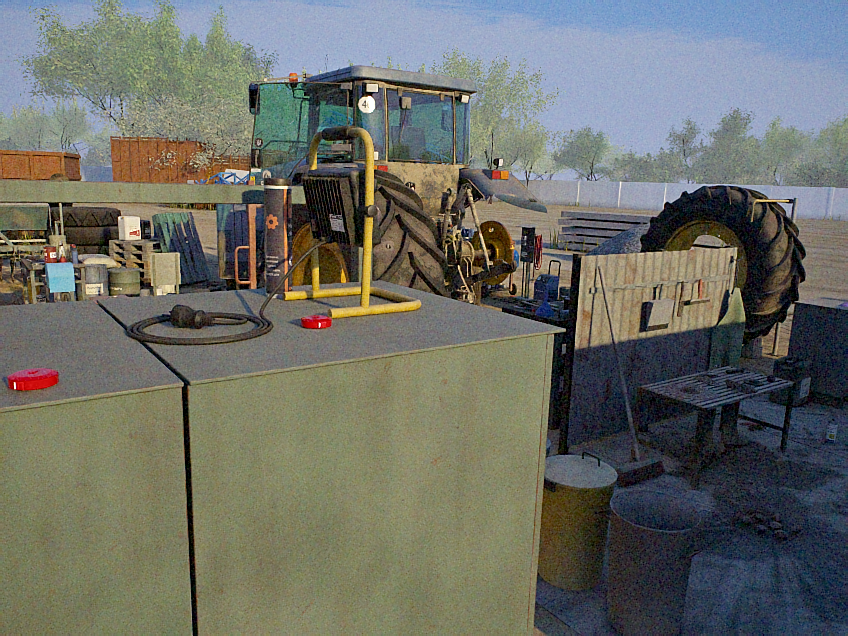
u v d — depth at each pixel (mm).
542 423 1200
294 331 1087
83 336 1012
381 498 1021
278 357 929
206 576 879
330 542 982
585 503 3006
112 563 806
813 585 3217
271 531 923
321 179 1232
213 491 863
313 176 1296
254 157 8068
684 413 5338
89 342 978
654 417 5118
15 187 1192
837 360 5817
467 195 7953
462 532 1133
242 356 928
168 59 45950
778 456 4770
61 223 10338
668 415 5219
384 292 1403
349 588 1018
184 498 843
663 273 4875
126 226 10993
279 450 907
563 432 4622
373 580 1042
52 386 775
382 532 1034
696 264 5090
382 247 4215
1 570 738
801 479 4400
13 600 751
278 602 950
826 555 3487
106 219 13753
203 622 889
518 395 1150
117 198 1290
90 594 798
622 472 4161
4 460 720
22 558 748
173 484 831
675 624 2784
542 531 3165
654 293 4849
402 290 1523
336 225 1236
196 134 43064
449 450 1082
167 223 11806
